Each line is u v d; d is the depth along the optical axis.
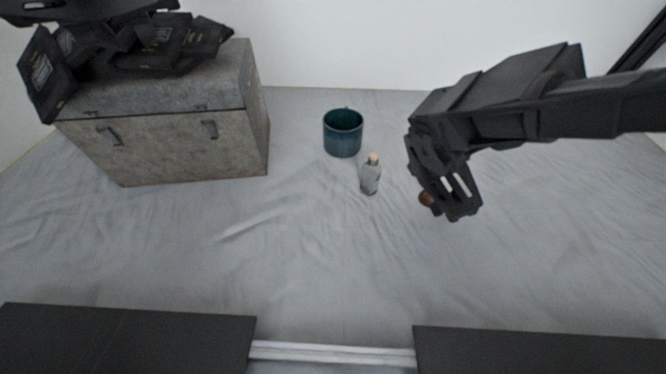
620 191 0.526
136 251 0.438
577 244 0.448
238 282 0.404
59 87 0.327
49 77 0.337
